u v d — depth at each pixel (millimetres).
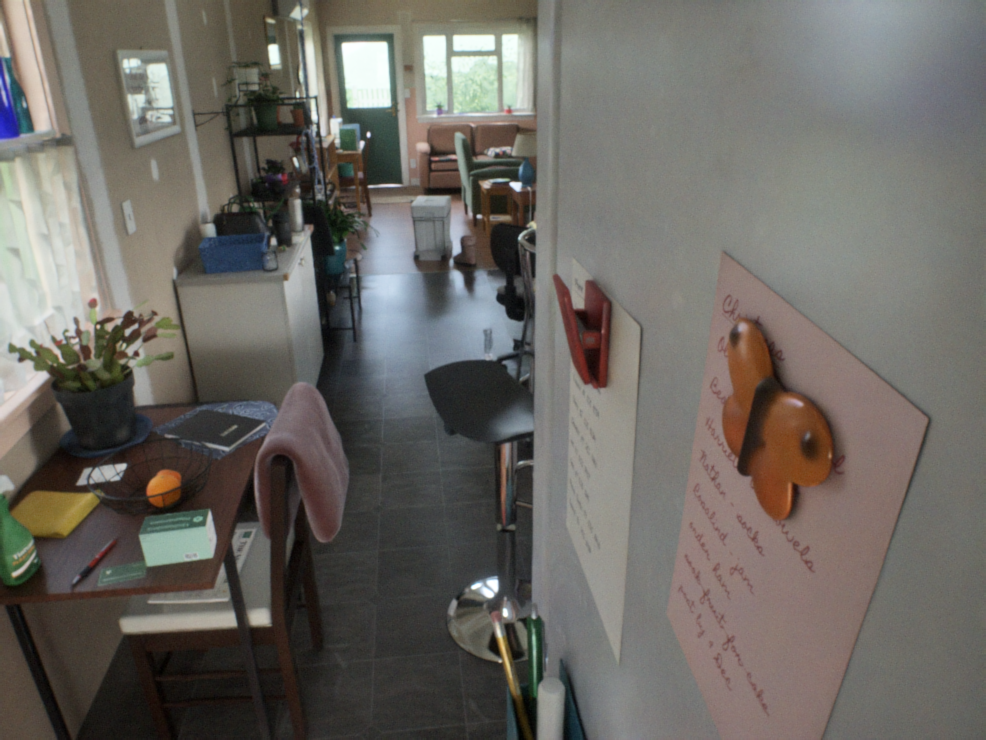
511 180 6991
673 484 252
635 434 294
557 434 464
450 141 9570
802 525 165
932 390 121
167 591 1413
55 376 1780
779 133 165
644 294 271
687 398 234
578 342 324
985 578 111
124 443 1925
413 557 2635
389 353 4434
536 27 9349
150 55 2815
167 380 2860
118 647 2242
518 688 481
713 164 203
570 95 370
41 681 1699
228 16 4229
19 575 1405
